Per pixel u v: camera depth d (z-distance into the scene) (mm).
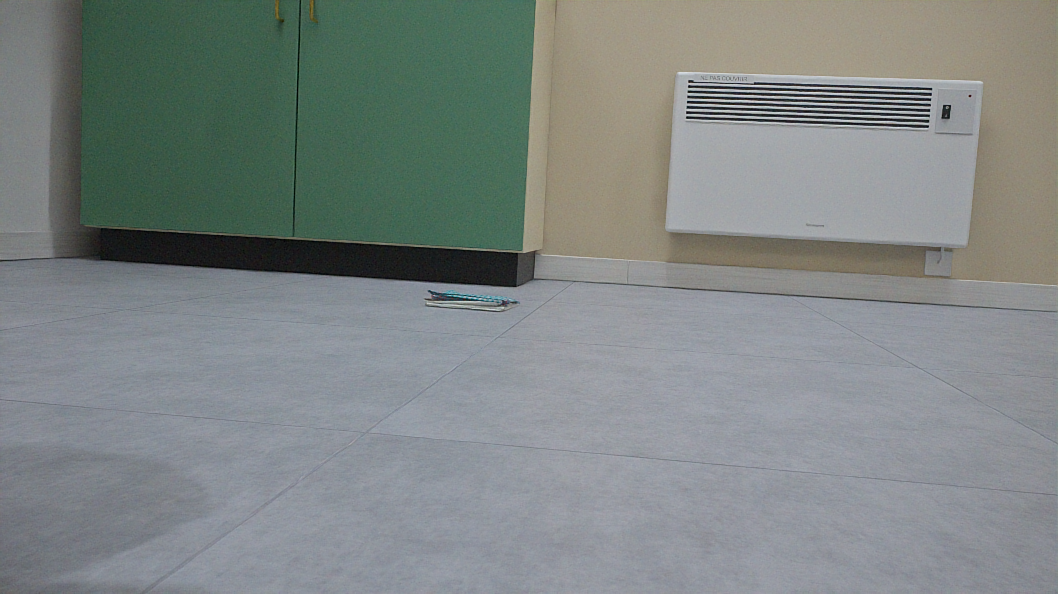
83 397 775
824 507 578
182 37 2245
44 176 2326
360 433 703
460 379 954
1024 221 2365
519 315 1600
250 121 2236
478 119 2153
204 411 748
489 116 2148
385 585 422
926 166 2310
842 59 2399
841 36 2394
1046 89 2331
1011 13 2329
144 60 2264
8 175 2197
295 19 2199
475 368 1027
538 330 1402
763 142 2365
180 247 2355
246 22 2217
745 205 2384
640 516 541
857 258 2434
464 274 2250
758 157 2369
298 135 2221
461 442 692
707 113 2379
